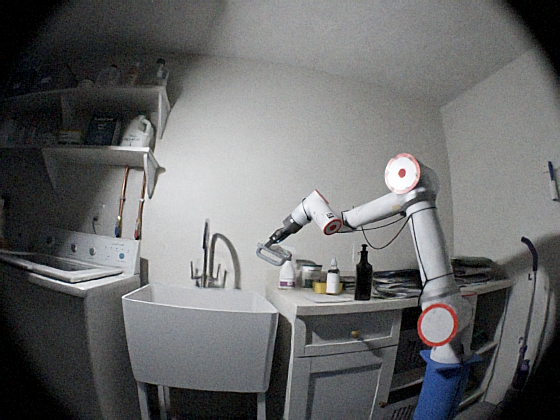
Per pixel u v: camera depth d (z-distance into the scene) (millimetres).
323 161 1702
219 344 848
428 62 1512
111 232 1350
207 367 827
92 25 1140
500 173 1425
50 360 522
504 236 1357
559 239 896
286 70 1764
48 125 1318
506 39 1008
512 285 1195
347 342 945
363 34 1384
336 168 1714
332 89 1818
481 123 1588
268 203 1582
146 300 1129
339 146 1746
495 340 1195
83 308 602
